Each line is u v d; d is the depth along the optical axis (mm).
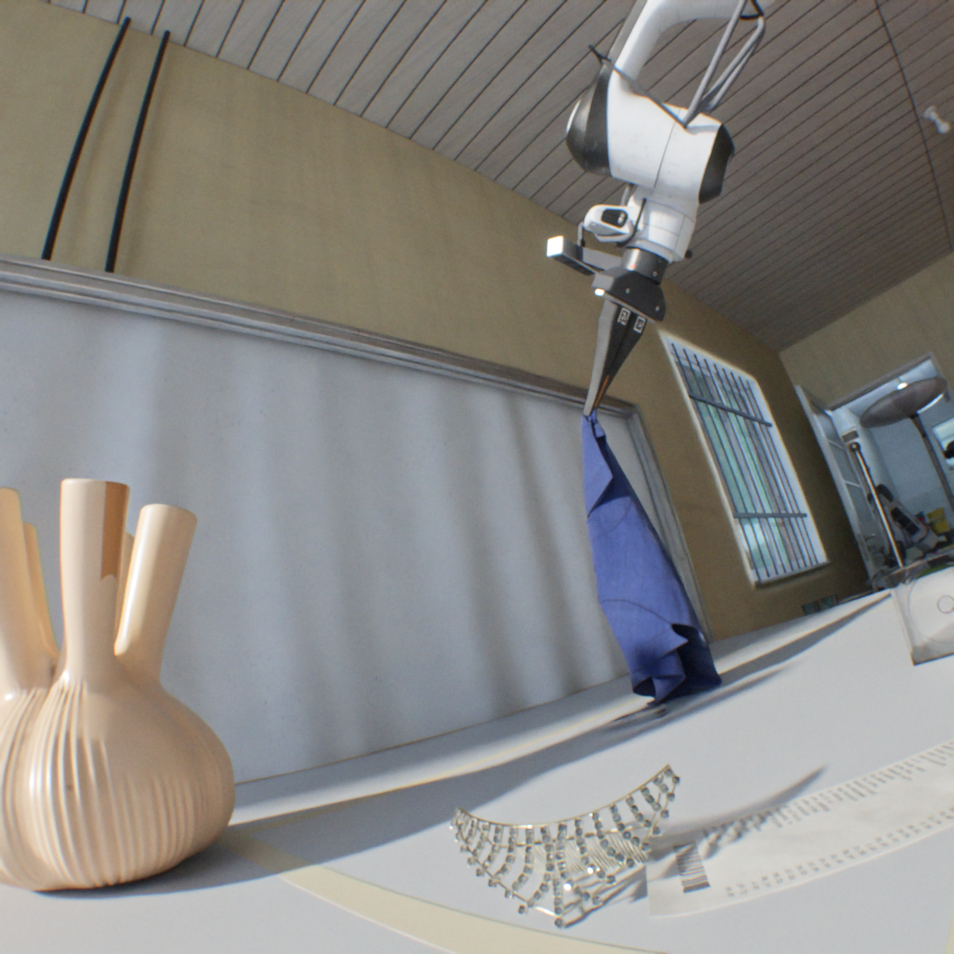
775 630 1171
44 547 609
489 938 152
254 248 1176
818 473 3585
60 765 225
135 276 950
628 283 634
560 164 2082
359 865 255
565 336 1918
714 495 2204
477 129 1848
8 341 655
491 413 1313
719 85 478
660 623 576
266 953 157
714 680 623
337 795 475
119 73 1091
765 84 1812
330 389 1031
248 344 951
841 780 200
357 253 1397
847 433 1212
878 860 126
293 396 968
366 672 853
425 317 1467
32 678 267
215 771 300
